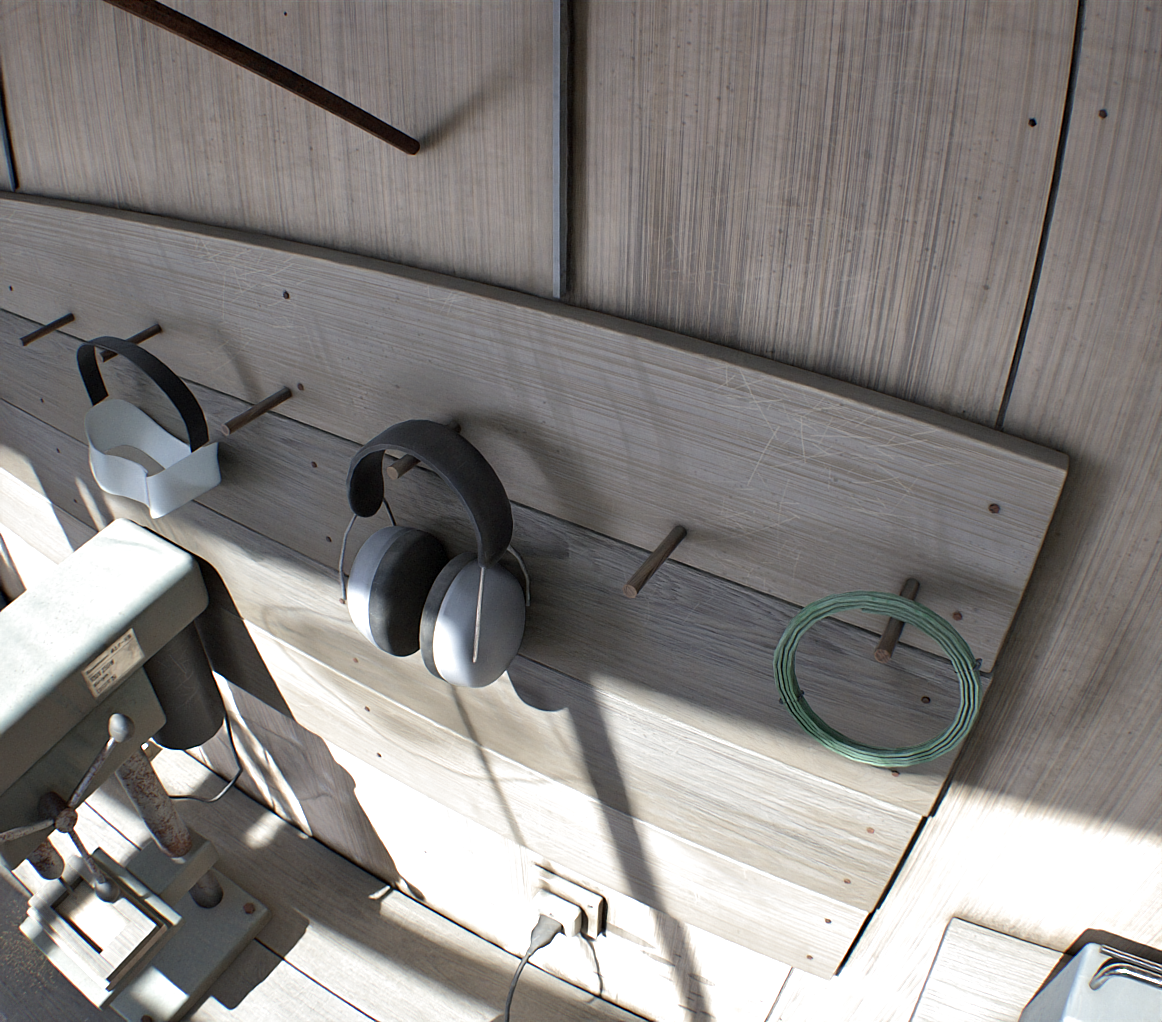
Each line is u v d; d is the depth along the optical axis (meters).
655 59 0.428
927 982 0.614
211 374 0.726
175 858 1.037
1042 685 0.510
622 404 0.533
